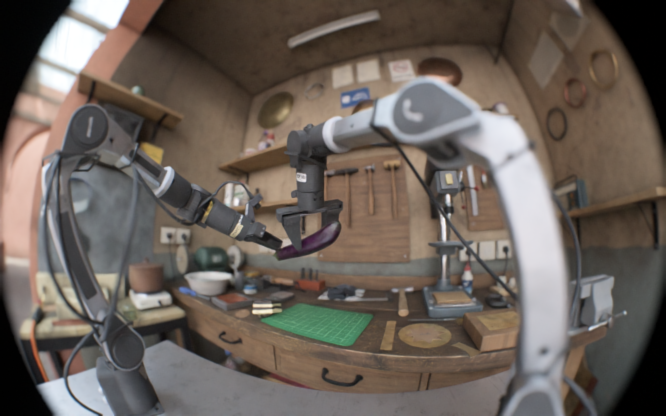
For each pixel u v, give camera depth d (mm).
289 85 1337
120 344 115
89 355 271
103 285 431
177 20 541
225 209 357
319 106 1191
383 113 186
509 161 95
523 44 463
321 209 413
